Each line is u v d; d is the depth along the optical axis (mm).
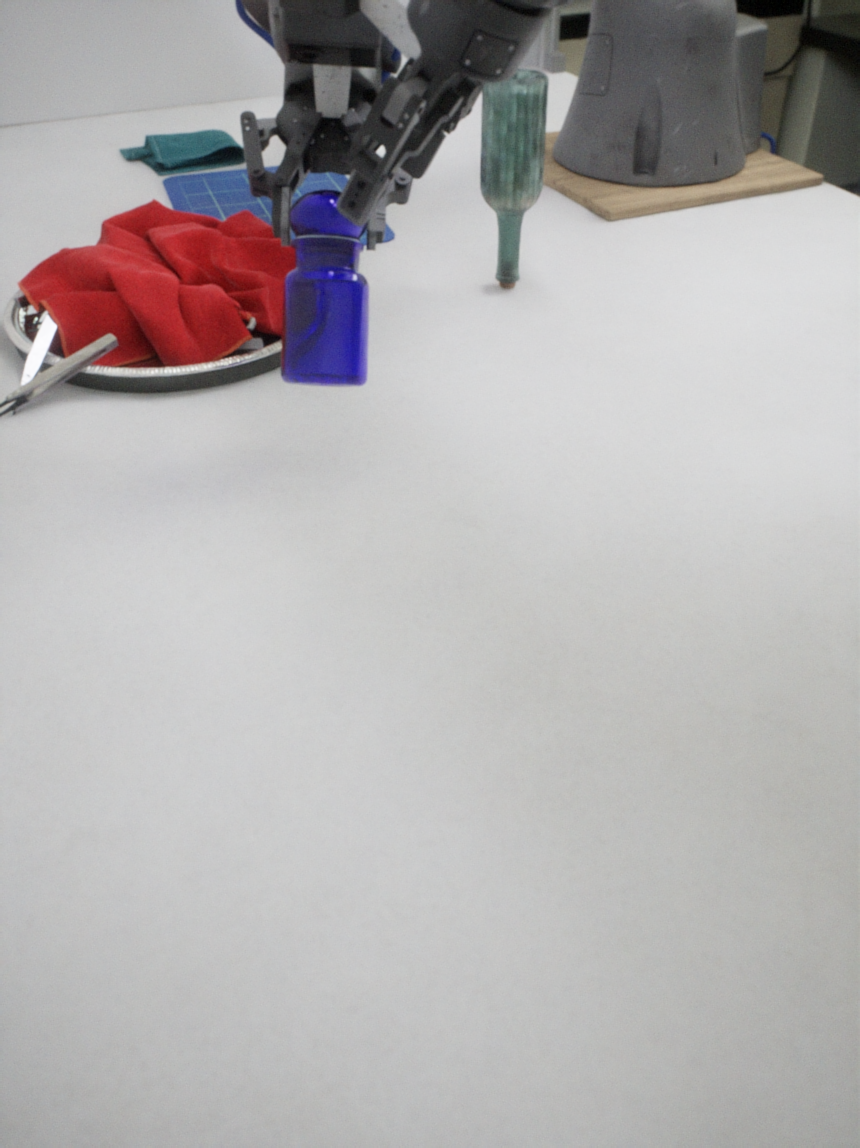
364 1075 452
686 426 881
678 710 623
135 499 796
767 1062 457
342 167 832
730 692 634
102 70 1582
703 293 1093
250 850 544
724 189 1309
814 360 974
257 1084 449
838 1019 472
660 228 1238
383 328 1028
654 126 1299
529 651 663
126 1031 468
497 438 865
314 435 869
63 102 1583
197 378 924
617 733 608
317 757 594
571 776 583
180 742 603
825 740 604
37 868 535
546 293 1093
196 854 542
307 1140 431
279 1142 431
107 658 658
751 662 655
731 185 1321
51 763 590
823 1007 477
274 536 759
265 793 573
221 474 823
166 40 1596
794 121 2720
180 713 621
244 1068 455
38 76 1552
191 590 711
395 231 1231
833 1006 477
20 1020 472
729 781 580
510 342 1004
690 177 1312
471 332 1021
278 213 803
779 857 541
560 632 677
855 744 601
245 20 922
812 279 1121
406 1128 435
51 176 1387
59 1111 440
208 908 517
